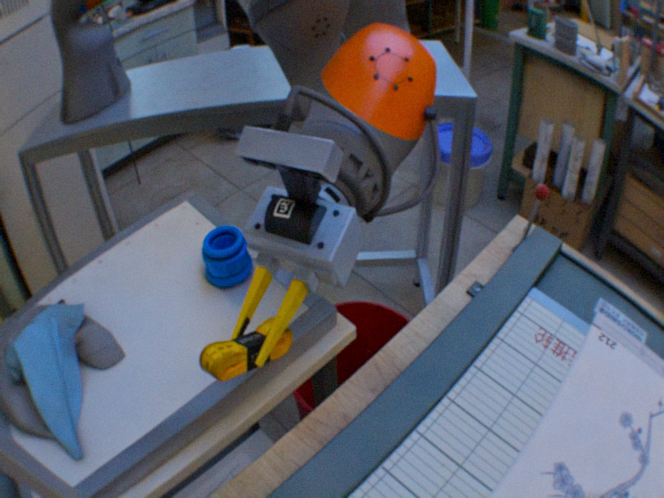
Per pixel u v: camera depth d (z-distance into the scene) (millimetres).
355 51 453
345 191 436
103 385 447
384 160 434
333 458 413
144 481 399
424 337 547
